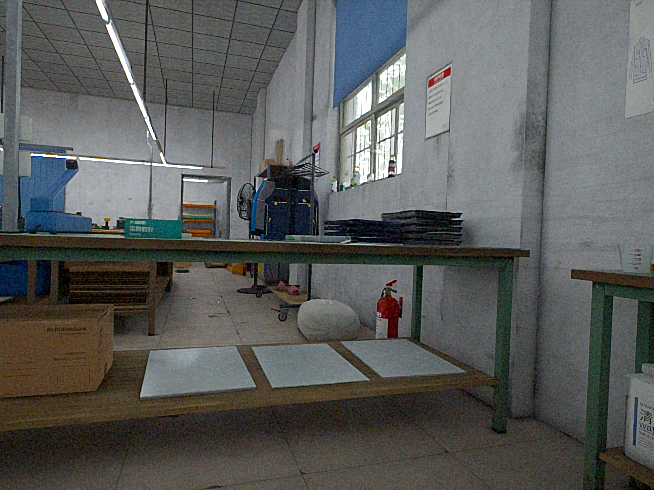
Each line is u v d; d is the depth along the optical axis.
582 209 1.642
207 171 10.934
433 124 2.673
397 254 1.459
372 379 1.613
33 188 9.690
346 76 4.426
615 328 1.501
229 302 4.599
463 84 2.203
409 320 2.910
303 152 5.463
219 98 9.972
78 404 1.290
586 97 1.639
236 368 1.656
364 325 3.638
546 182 1.813
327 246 1.376
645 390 1.157
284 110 7.224
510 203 1.852
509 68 1.882
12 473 1.283
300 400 1.409
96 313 1.473
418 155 2.856
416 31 2.930
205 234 15.378
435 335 2.598
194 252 1.287
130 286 3.121
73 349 1.377
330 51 4.845
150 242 1.209
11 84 1.431
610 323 1.235
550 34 1.815
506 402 1.671
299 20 5.826
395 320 2.660
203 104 10.483
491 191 1.973
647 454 1.147
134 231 1.264
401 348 2.057
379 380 1.604
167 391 1.392
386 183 3.319
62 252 1.177
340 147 4.859
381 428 1.675
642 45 1.436
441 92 2.596
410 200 2.944
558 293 1.738
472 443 1.577
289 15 6.098
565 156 1.724
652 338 1.291
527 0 1.790
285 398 1.395
